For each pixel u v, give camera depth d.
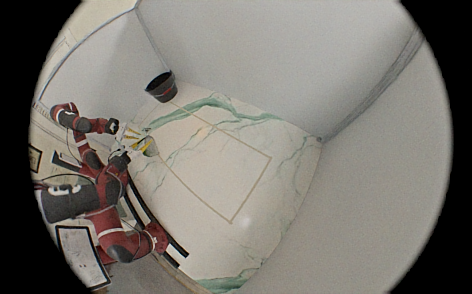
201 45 0.532
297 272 0.172
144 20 0.392
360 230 0.114
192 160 0.651
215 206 0.524
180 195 0.554
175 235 0.439
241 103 0.838
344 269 0.071
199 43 0.522
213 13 0.307
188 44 0.561
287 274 0.192
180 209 0.516
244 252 0.398
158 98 0.848
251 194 0.545
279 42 0.332
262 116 0.767
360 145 0.267
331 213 0.254
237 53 0.488
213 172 0.611
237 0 0.221
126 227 0.824
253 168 0.608
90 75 0.283
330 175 0.390
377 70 0.152
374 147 0.192
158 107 0.930
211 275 0.323
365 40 0.116
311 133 0.668
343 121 0.420
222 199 0.541
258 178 0.581
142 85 0.857
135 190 0.537
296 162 0.602
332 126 0.506
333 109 0.427
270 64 0.453
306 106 0.532
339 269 0.081
